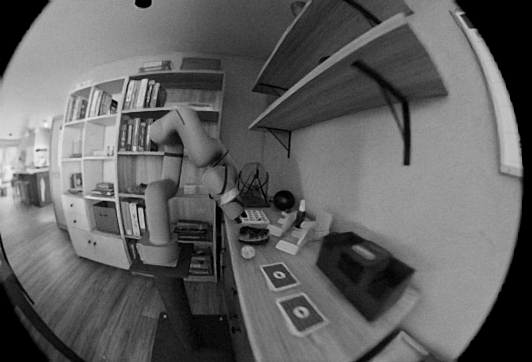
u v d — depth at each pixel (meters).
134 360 0.298
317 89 0.358
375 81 0.229
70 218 0.821
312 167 0.744
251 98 1.458
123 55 0.957
